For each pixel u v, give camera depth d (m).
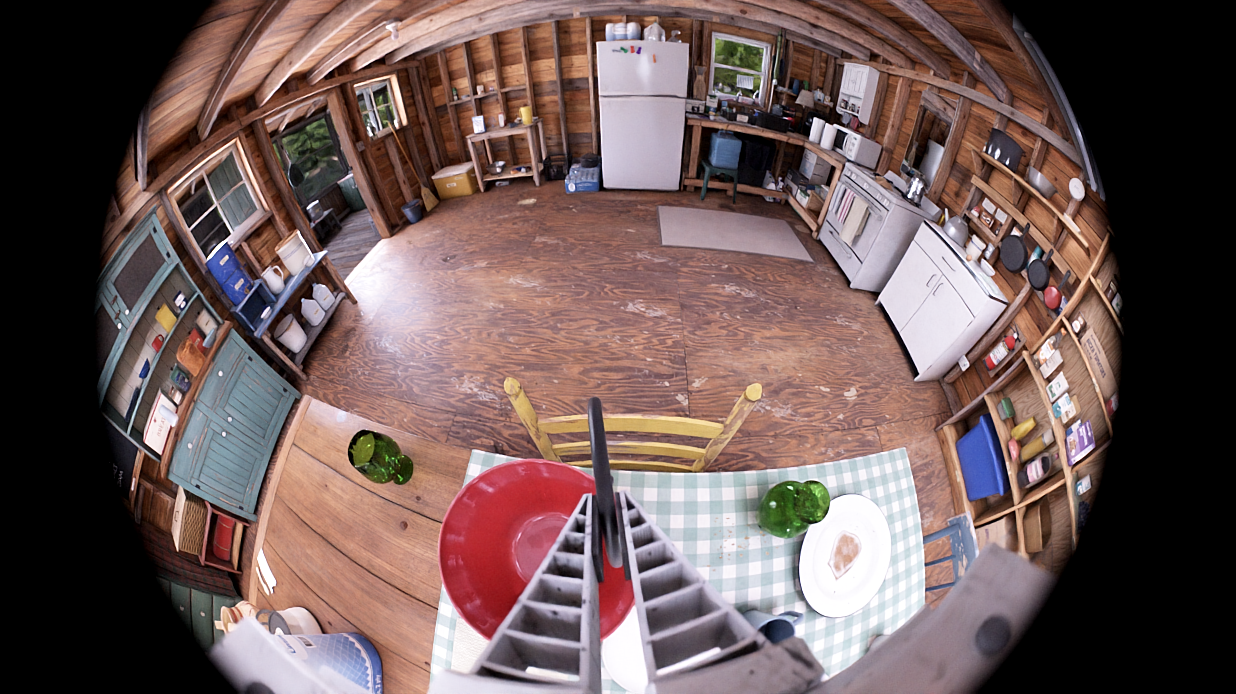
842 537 0.349
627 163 2.746
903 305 1.440
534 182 3.407
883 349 1.503
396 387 1.468
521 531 0.420
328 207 3.359
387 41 1.242
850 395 1.315
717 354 1.568
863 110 1.643
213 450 0.486
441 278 2.144
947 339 0.995
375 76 1.714
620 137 2.532
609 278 2.023
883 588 0.244
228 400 0.695
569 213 2.719
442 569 0.262
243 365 0.852
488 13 1.550
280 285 1.287
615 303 1.857
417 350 1.655
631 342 1.647
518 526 0.421
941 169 1.004
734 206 2.816
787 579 0.328
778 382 1.423
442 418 1.349
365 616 0.248
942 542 0.567
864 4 0.485
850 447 1.118
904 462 0.413
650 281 1.989
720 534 0.408
